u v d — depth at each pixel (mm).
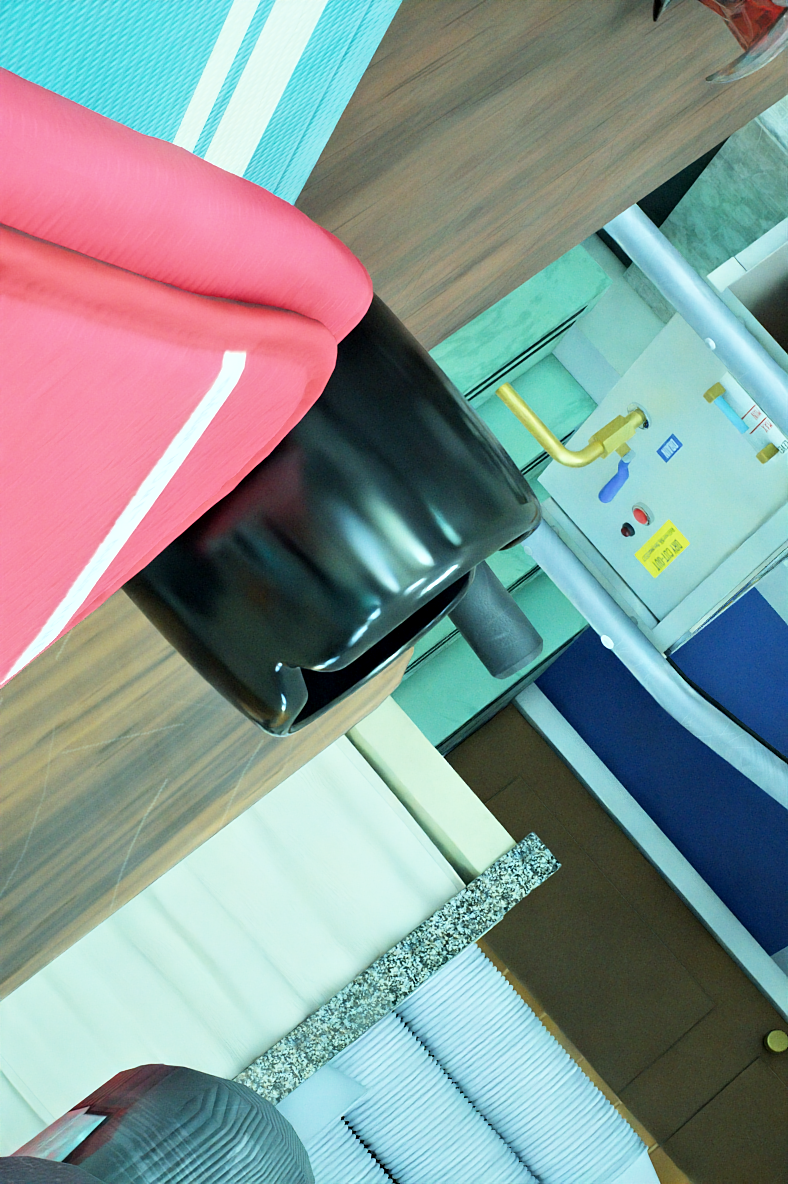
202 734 980
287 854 4866
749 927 6957
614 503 3180
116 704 970
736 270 2808
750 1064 6824
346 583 675
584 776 6949
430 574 677
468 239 840
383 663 753
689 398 2946
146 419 546
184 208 500
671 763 6763
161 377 526
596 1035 6751
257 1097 267
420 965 4791
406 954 4791
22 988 4680
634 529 3181
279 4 516
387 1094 5117
